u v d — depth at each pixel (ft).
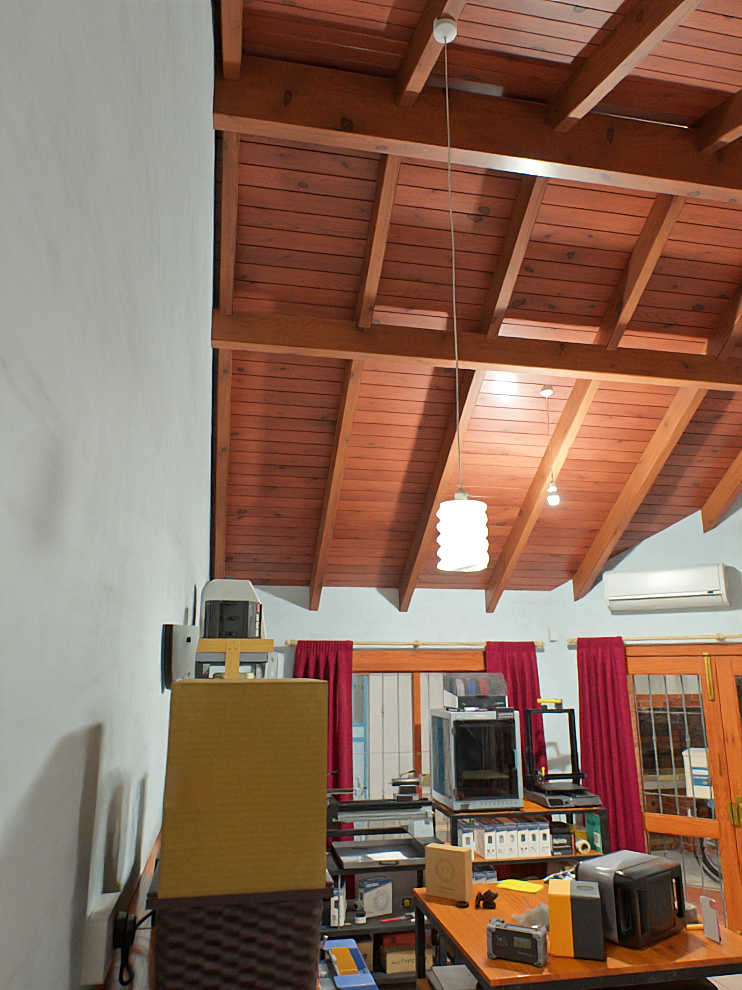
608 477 16.429
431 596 18.628
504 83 10.083
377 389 13.957
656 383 13.597
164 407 4.956
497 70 9.758
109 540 2.991
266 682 2.819
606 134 10.502
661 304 13.293
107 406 2.808
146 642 4.508
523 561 18.293
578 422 14.438
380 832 16.249
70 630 2.332
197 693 2.757
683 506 17.442
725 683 16.556
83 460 2.413
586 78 9.336
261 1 8.544
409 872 16.907
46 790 2.108
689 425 15.550
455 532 6.353
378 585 18.329
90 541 2.593
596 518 17.404
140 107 3.298
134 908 4.097
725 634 16.747
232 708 2.769
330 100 9.664
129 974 3.208
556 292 12.872
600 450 15.790
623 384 14.541
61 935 2.403
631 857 9.612
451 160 10.148
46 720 2.071
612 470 16.280
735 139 11.001
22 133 1.615
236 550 16.800
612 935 8.802
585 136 10.413
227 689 2.782
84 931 2.822
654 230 11.814
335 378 13.666
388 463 15.372
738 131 10.020
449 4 7.581
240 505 15.776
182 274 5.908
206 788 2.680
